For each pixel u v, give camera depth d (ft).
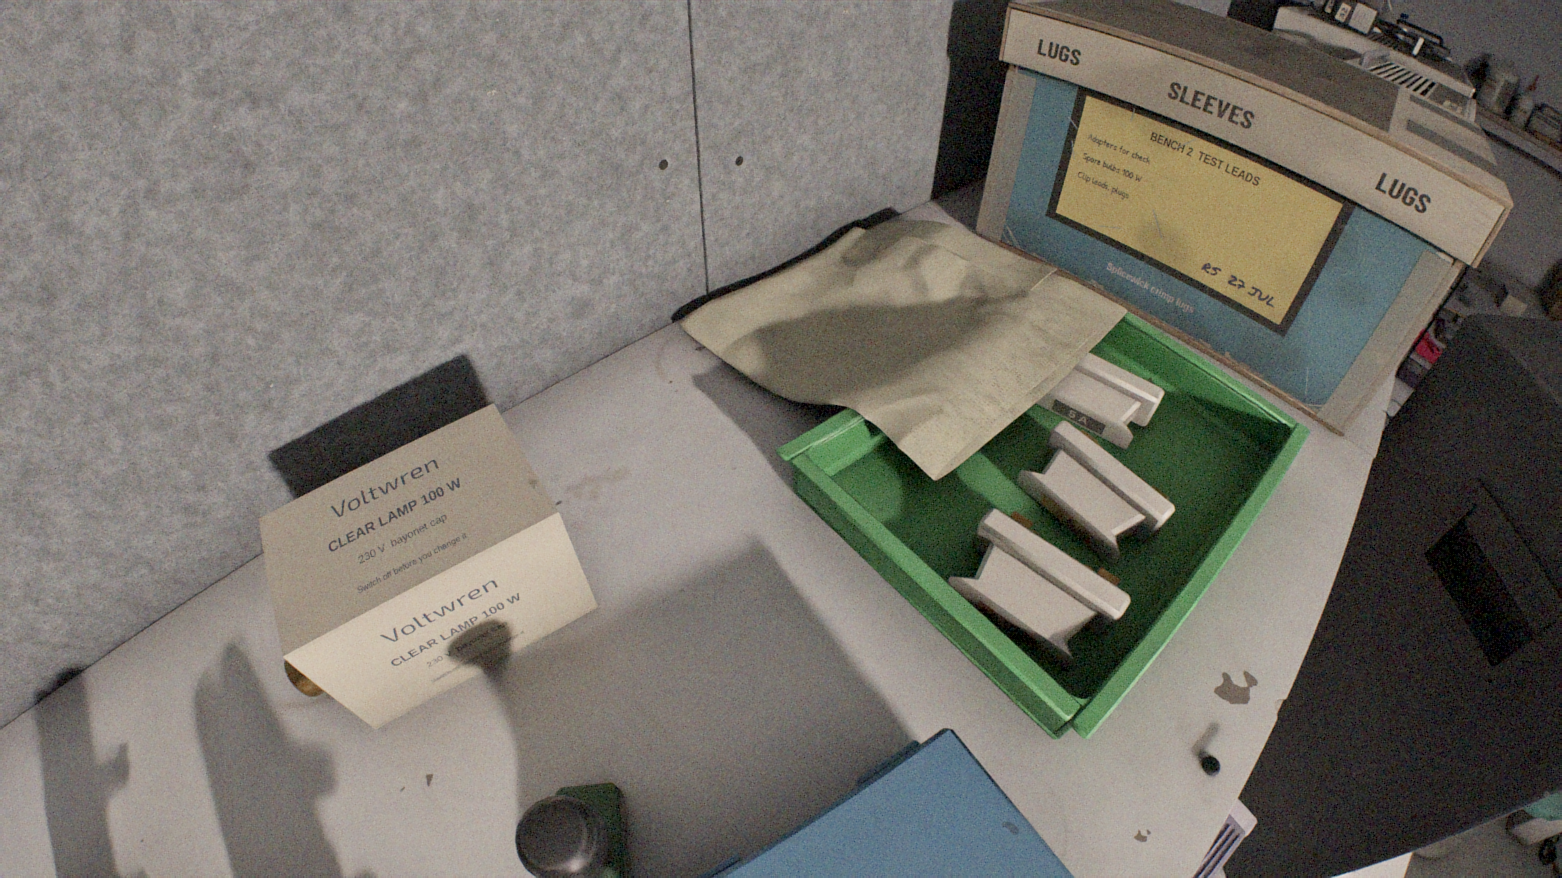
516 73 0.809
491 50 0.765
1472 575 1.150
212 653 0.800
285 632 0.602
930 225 1.409
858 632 0.849
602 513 0.988
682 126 1.052
